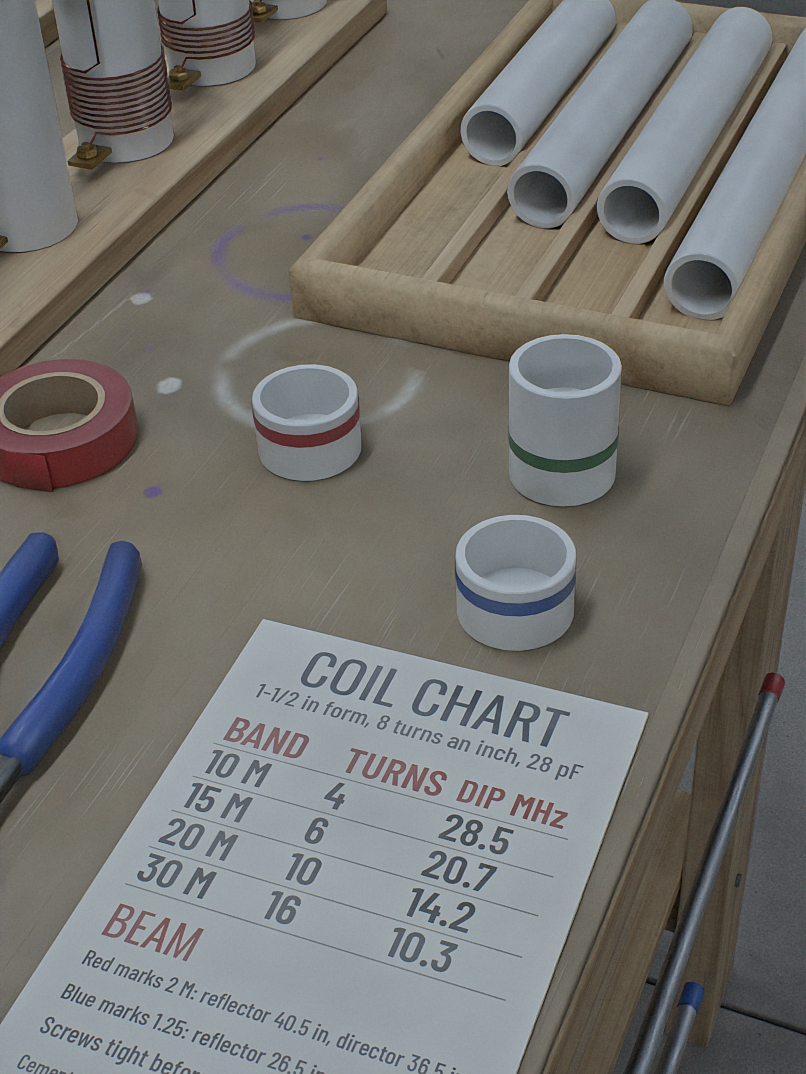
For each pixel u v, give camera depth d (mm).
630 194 773
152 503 631
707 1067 1384
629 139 810
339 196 811
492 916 473
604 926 478
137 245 774
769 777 1626
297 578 593
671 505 616
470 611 558
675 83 816
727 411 660
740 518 608
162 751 531
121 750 532
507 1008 450
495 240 760
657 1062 1390
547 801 506
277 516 621
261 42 914
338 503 626
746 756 795
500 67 872
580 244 754
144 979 462
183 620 579
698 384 662
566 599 556
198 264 767
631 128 819
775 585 1066
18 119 707
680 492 622
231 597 587
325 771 519
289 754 525
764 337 700
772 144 754
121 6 761
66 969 466
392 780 515
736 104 828
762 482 624
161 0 855
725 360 649
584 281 729
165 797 514
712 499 618
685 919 724
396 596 584
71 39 773
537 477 612
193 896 484
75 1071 441
